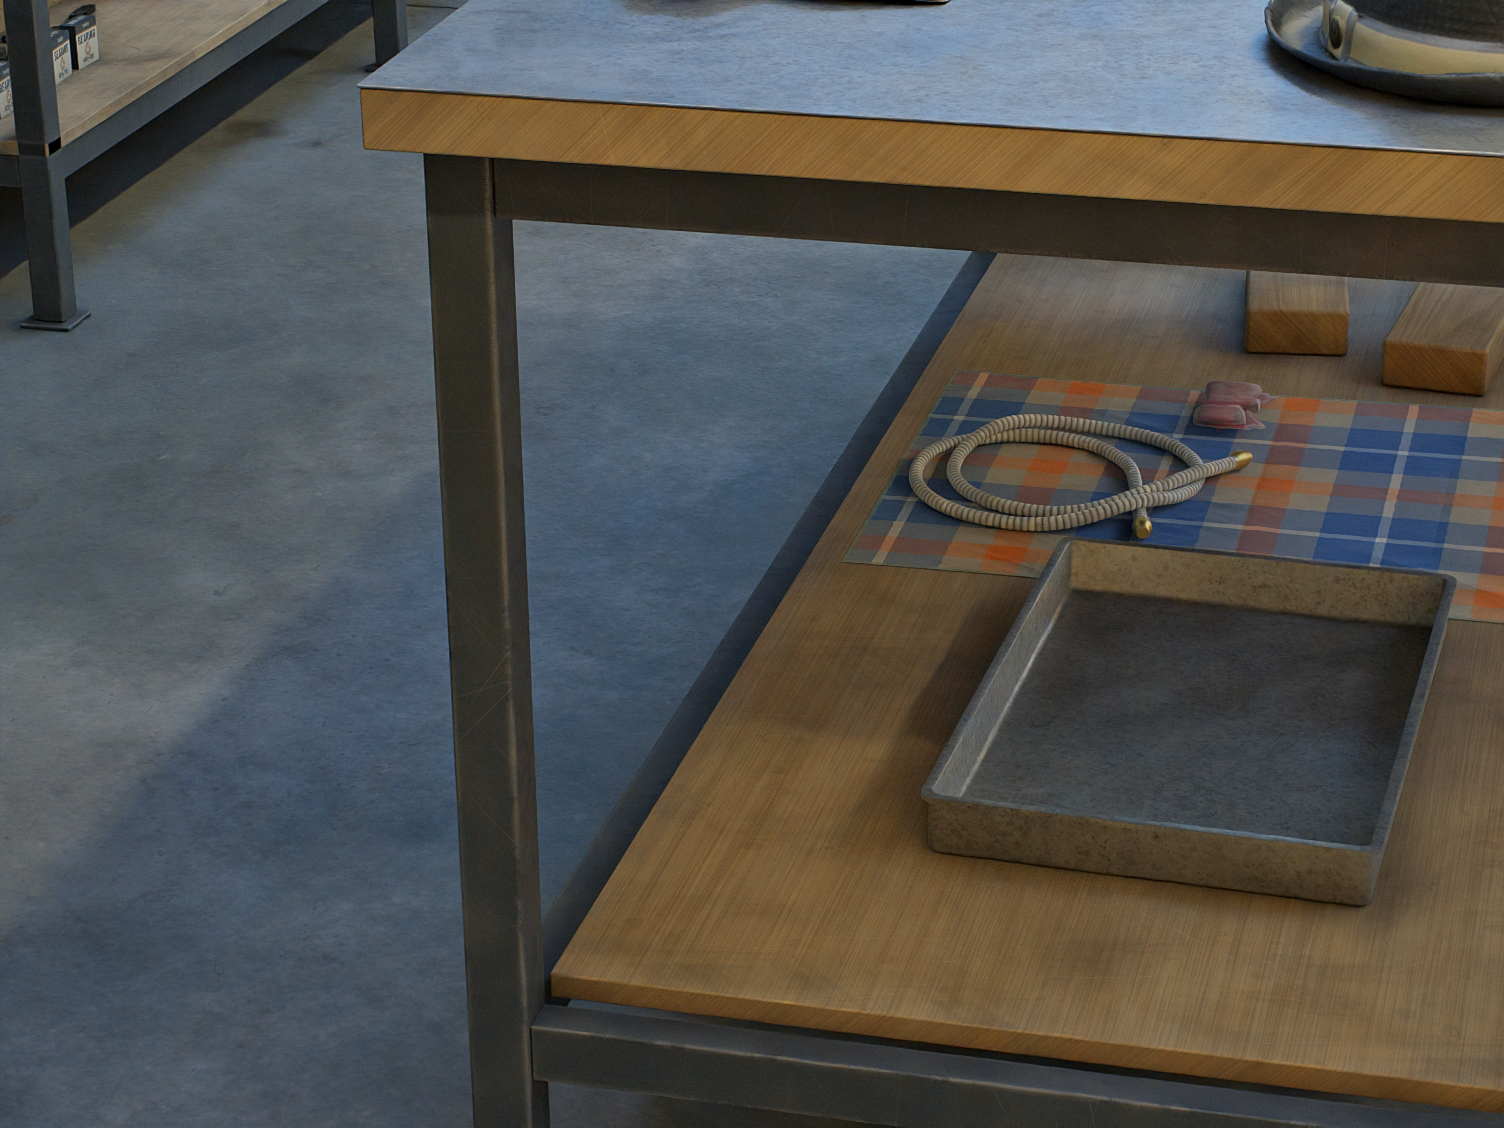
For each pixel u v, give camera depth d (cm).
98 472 373.2
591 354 405.5
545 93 191.3
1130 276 348.9
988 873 234.6
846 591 278.0
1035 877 234.1
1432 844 237.7
